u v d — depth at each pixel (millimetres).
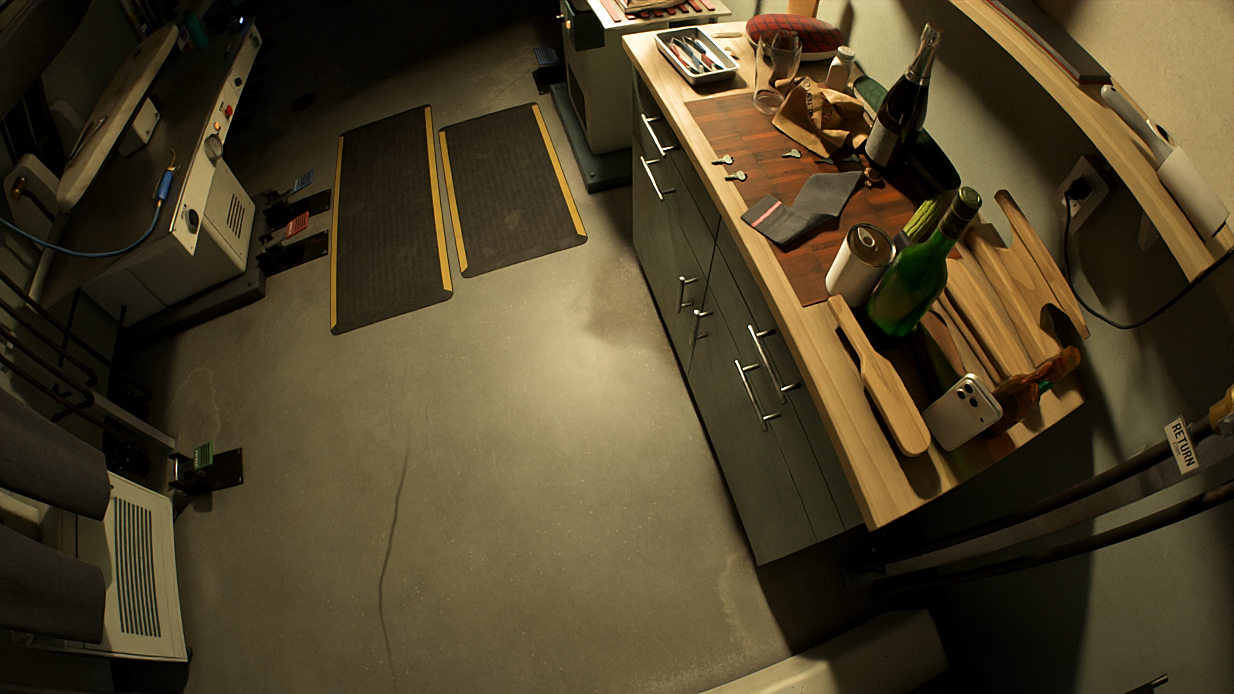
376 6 3020
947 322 769
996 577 1017
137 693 923
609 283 1861
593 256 1915
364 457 1571
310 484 1522
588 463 1569
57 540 781
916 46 888
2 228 950
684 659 1296
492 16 2793
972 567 1115
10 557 499
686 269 1283
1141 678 518
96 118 1044
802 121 967
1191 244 332
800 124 967
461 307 1825
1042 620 844
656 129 1182
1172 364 503
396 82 2502
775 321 857
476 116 2314
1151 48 390
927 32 668
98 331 1557
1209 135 347
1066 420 763
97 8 1395
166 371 1712
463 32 2716
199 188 1230
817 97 901
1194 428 305
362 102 2438
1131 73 444
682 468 1558
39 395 1114
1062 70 455
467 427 1622
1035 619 869
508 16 2781
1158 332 525
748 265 852
